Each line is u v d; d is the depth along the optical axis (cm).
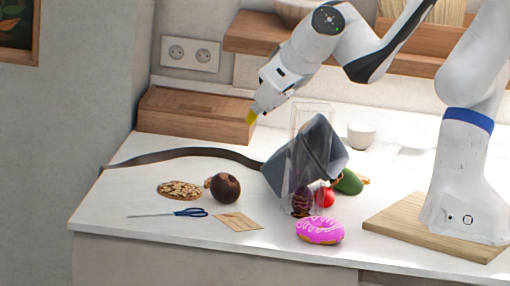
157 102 329.3
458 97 268.9
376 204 301.0
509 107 344.2
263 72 265.4
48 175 329.7
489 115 281.5
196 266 271.2
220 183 284.9
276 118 346.0
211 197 291.0
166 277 272.3
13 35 325.8
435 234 282.5
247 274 271.5
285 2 315.0
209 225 275.1
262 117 346.0
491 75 270.8
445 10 315.9
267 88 274.7
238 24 319.6
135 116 331.9
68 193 331.3
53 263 338.3
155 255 270.6
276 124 346.6
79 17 315.0
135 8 313.8
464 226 283.5
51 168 329.0
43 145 326.9
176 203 284.7
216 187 284.8
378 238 280.9
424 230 283.9
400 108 345.3
